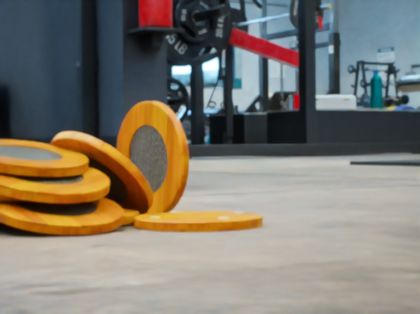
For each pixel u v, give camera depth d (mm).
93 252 552
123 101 3697
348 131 4483
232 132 4750
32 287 419
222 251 550
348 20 18854
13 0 4760
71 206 698
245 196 1117
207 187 1360
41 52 4442
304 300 375
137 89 3729
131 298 385
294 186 1358
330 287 408
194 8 4427
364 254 527
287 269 468
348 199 1035
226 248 565
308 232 660
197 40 4438
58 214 673
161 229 680
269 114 4650
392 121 4630
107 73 3819
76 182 702
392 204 943
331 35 9864
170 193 789
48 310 360
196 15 4395
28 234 670
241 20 10708
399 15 17587
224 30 4559
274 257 518
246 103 18194
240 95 18119
